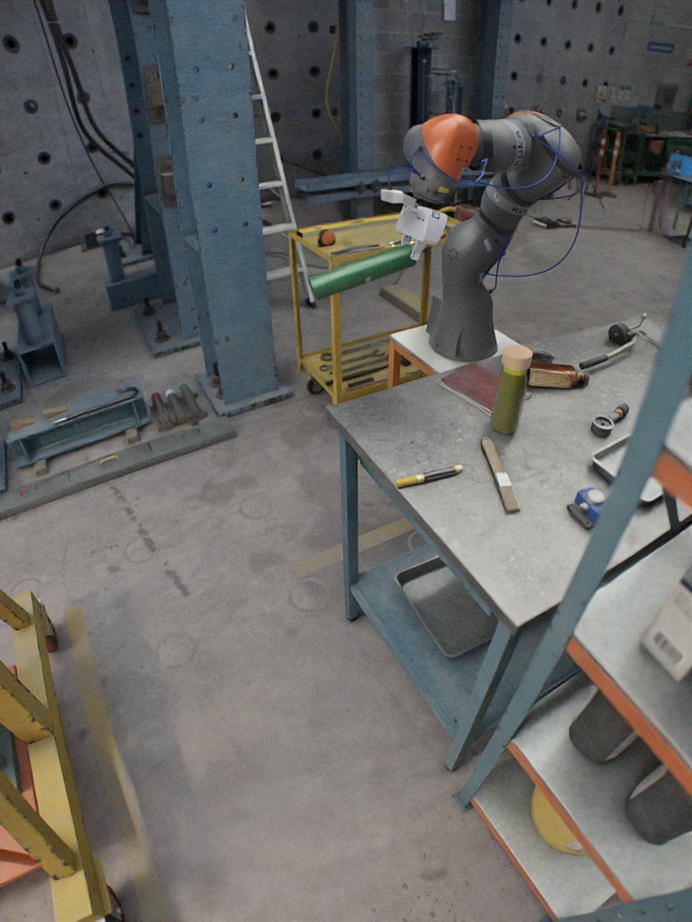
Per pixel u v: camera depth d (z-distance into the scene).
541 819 1.153
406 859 1.258
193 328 3.243
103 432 2.565
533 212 5.642
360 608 1.877
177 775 1.431
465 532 0.989
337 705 1.609
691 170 4.806
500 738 1.019
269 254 4.487
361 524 2.170
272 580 1.971
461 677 1.441
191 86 1.721
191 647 1.759
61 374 3.079
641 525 0.988
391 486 1.100
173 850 1.266
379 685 1.658
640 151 7.113
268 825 1.331
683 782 0.573
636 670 0.661
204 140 1.881
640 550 0.950
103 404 2.457
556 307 3.678
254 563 2.030
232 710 1.594
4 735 1.268
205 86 1.744
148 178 3.096
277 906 1.168
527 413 1.260
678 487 0.484
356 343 2.842
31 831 0.912
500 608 0.869
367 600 1.648
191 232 2.393
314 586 1.949
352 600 1.749
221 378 2.609
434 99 4.738
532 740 0.975
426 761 1.468
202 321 2.710
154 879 1.204
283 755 1.488
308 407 2.763
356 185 4.336
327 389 2.503
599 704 0.851
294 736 1.534
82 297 4.014
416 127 1.088
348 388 2.500
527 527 0.994
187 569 2.008
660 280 4.234
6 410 2.845
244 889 1.198
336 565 2.020
